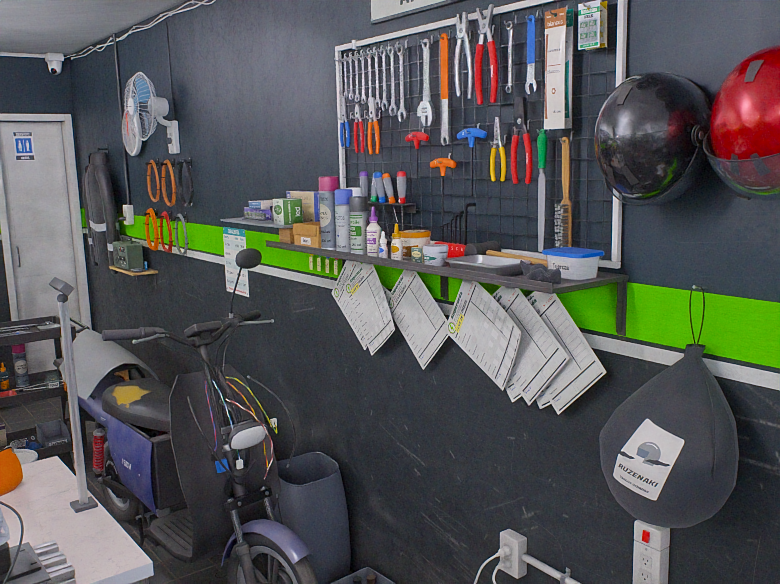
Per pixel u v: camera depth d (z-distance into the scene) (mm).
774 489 1597
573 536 2073
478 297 2166
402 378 2622
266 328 3414
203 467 2650
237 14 3262
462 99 2189
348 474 2996
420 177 2384
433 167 2279
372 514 2890
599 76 1820
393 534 2790
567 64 1840
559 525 2110
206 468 2659
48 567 1732
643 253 1783
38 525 1998
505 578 2320
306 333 3125
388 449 2746
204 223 3827
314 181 2926
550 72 1848
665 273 1742
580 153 1893
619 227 1810
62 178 5556
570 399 1970
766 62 1330
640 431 1586
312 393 3148
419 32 2306
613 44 1777
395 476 2732
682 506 1549
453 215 2305
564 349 1964
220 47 3433
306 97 2897
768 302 1557
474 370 2315
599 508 1987
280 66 3025
